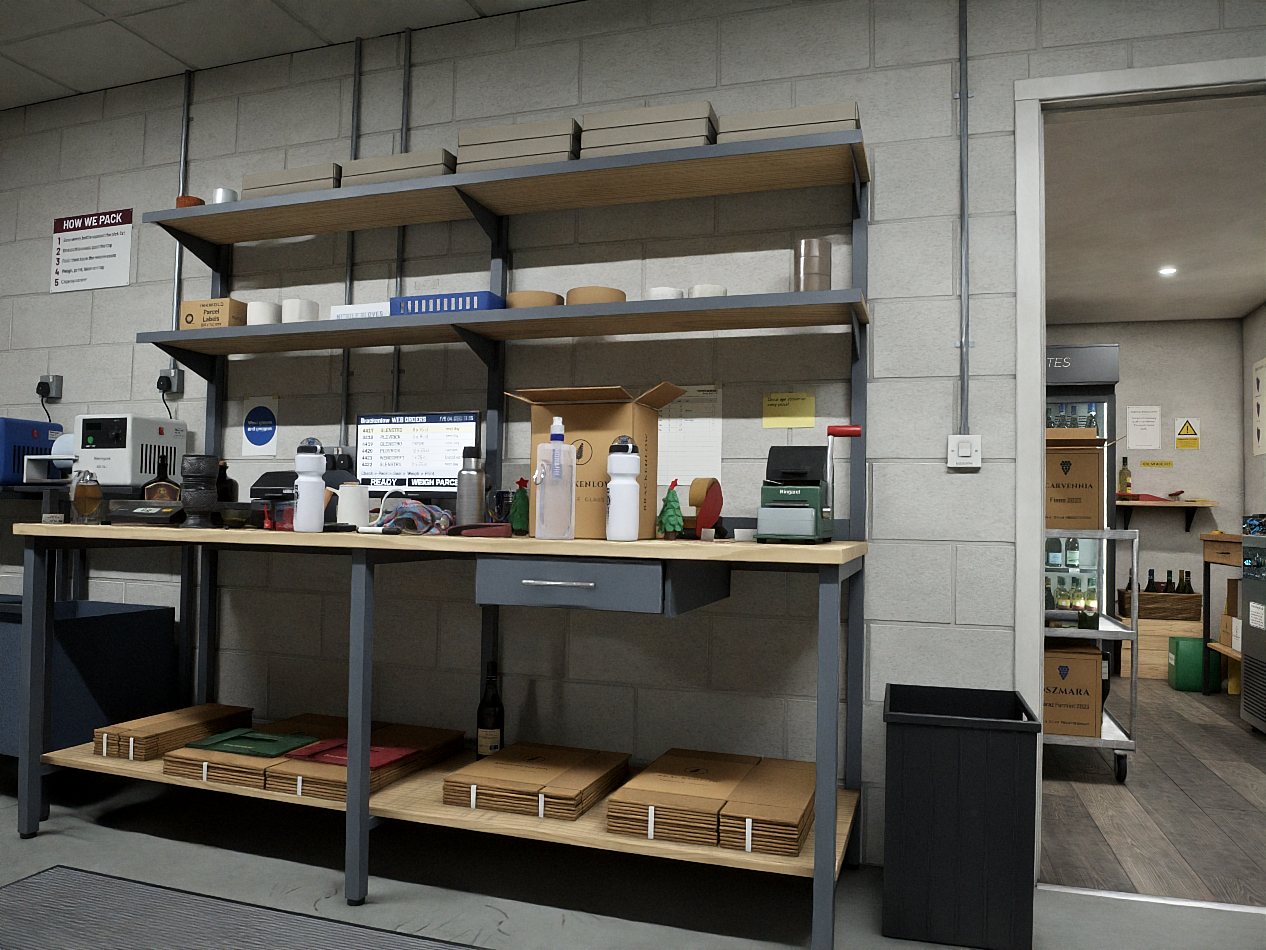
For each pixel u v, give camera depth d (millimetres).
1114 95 2393
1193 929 2111
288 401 3191
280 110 3254
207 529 2361
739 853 1996
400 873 2400
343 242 3144
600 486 2172
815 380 2621
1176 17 2351
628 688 2759
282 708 3151
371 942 1988
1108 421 5715
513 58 2964
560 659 2832
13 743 2773
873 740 2530
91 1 2902
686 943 2036
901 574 2523
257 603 3202
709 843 2039
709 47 2755
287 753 2494
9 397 3632
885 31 2590
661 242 2779
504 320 2535
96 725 2917
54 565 2735
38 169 3633
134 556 3388
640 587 1970
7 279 3663
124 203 3474
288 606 3159
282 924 2060
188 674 3247
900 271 2554
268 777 2376
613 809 2117
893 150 2572
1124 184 3705
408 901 2225
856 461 2523
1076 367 5689
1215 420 6022
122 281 3457
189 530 2347
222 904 2154
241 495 3240
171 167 3406
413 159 2690
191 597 3260
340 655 3085
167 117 3423
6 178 3691
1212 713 4611
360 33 3113
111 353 3464
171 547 3336
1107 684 3609
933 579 2496
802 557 1852
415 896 2256
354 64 3160
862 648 2499
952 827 2043
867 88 2601
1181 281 5147
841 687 2562
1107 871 2480
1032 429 2417
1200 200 3853
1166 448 6111
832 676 1853
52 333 3568
